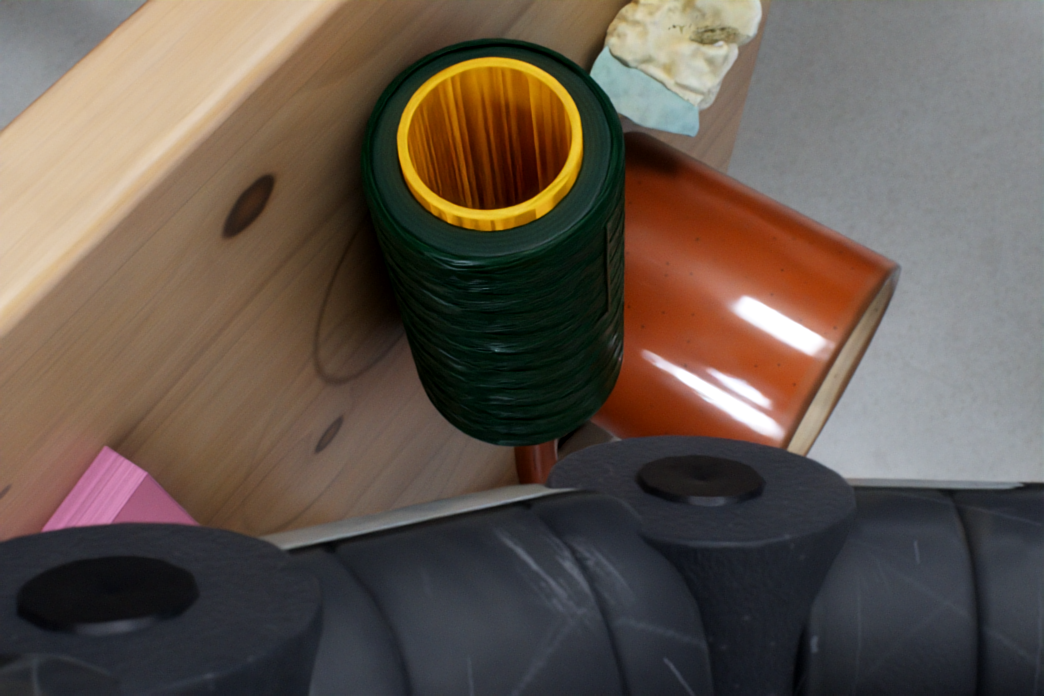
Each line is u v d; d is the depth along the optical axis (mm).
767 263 439
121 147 269
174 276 291
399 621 92
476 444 529
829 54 1152
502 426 390
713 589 102
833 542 106
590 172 318
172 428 322
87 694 77
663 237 443
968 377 1011
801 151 1101
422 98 321
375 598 93
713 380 435
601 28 429
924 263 1057
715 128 601
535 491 109
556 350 353
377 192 317
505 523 101
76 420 286
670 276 439
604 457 116
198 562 94
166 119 273
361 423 419
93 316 273
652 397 445
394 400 433
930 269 1055
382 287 384
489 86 330
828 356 427
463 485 541
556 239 312
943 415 994
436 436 485
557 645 95
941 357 1018
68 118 272
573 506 104
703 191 454
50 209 261
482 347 346
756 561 102
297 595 90
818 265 440
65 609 86
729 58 432
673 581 101
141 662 81
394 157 321
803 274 438
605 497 106
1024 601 105
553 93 321
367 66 317
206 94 277
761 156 1096
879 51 1157
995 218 1081
